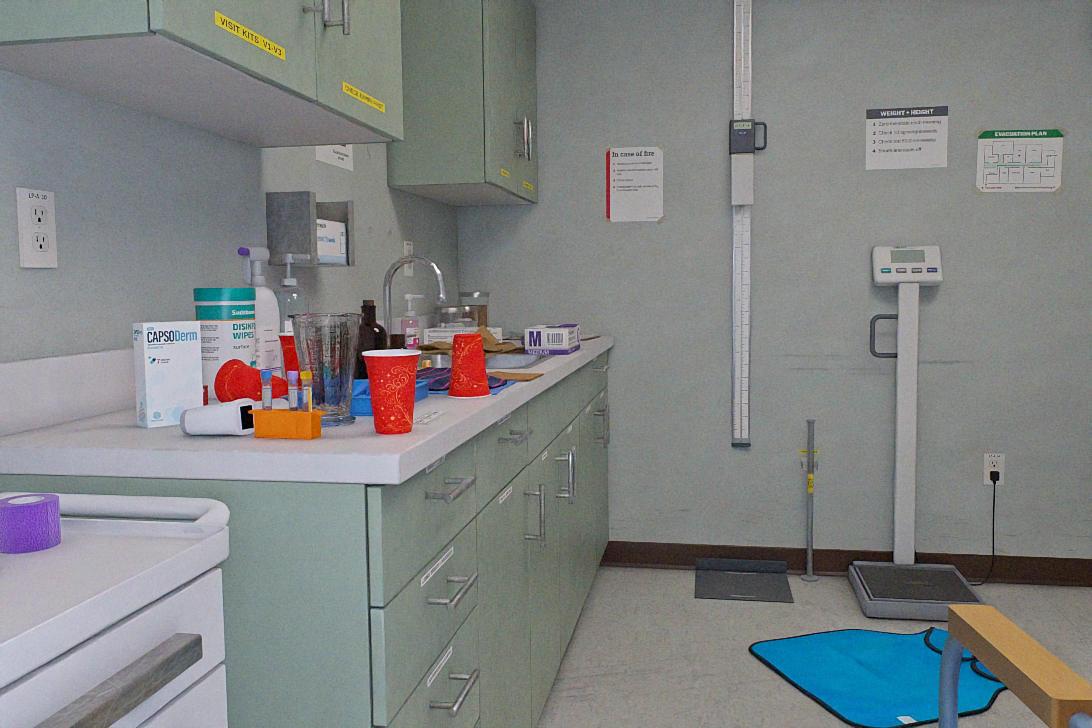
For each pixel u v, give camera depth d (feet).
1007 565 10.961
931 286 10.892
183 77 4.426
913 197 10.854
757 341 11.300
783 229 11.146
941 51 10.679
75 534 3.368
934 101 10.733
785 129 11.054
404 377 4.003
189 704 2.993
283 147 7.015
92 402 4.711
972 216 10.754
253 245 6.555
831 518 11.301
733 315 11.277
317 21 5.056
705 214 11.297
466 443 4.865
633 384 11.614
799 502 11.356
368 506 3.610
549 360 7.885
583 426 9.398
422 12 9.076
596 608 10.281
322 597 3.667
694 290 11.390
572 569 8.648
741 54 11.029
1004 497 10.924
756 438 11.391
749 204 11.002
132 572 2.906
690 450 11.548
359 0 5.663
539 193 11.645
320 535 3.648
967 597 9.851
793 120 11.030
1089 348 10.635
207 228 5.954
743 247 11.194
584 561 9.482
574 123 11.500
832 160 10.985
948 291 10.863
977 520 10.998
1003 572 10.973
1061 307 10.656
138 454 3.766
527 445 6.519
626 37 11.307
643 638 9.394
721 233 11.280
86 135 4.796
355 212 8.444
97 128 4.882
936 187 10.800
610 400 11.682
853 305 11.067
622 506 11.757
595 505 10.398
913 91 10.766
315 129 5.923
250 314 5.454
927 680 8.295
